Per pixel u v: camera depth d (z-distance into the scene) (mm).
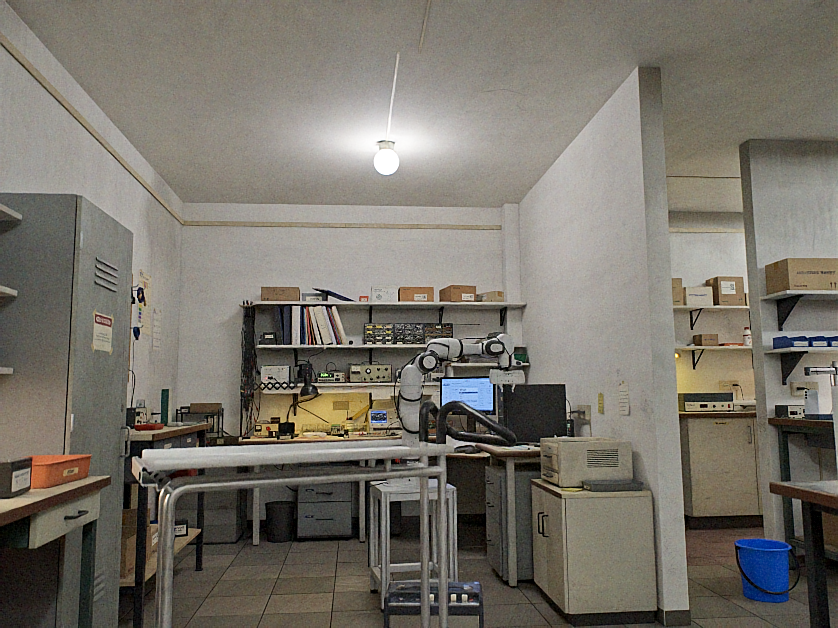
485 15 3022
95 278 2646
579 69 3535
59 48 3270
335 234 5982
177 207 5698
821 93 3849
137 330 4434
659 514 3242
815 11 3016
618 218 3749
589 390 4205
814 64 3506
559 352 4818
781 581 3532
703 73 3593
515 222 5997
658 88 3497
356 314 5918
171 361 5519
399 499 3500
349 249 5979
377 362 5887
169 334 5458
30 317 2447
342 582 3985
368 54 3357
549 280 5067
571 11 2997
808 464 4309
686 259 6270
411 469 1910
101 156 3979
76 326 2465
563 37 3215
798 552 4236
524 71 3551
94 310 2634
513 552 3852
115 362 2870
